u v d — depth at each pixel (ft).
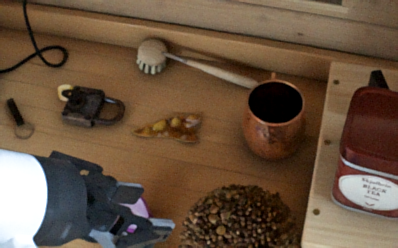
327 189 2.199
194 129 3.160
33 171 1.606
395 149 1.897
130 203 2.149
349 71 2.522
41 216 1.600
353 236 2.083
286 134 2.826
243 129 2.959
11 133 3.211
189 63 3.309
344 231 2.096
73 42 3.584
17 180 1.547
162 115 3.231
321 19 3.078
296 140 2.897
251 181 2.968
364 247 2.056
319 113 3.188
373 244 2.061
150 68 3.430
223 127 3.166
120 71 3.429
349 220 2.120
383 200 2.036
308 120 3.165
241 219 2.374
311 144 3.076
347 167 1.977
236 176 2.989
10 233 1.556
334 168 2.249
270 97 3.061
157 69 3.396
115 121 3.169
